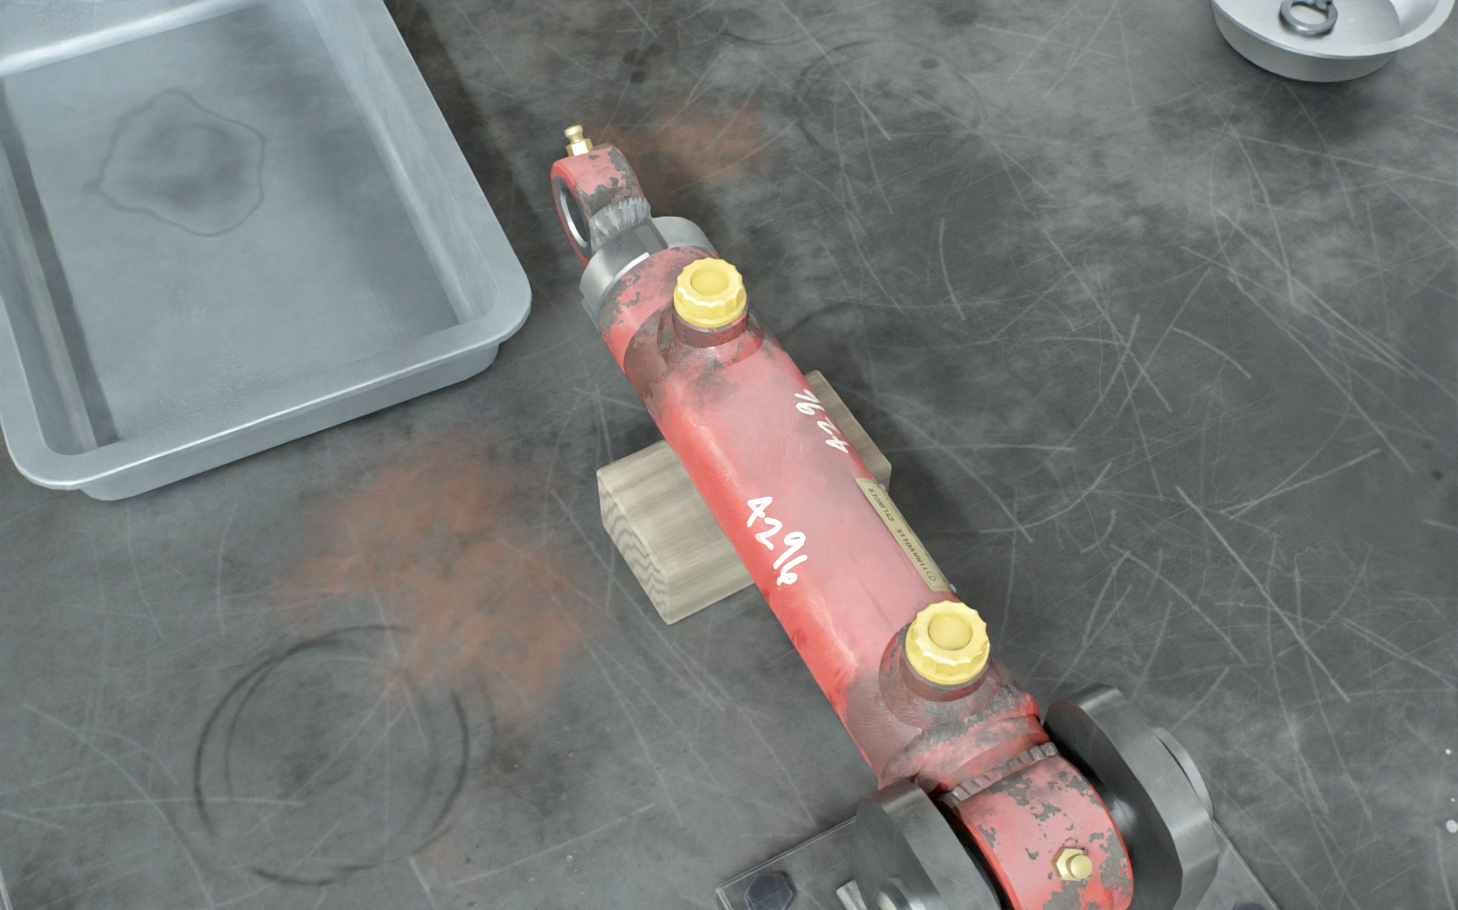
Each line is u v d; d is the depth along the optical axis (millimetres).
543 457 637
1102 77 758
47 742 569
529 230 702
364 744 570
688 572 574
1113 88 754
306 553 612
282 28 765
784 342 670
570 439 642
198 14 768
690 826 554
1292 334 674
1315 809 560
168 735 571
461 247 663
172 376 652
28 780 561
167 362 656
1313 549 617
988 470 636
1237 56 766
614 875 545
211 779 562
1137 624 599
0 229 675
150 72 748
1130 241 702
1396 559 615
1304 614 602
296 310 672
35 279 678
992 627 598
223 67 750
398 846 549
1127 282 689
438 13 778
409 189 706
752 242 700
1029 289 687
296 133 728
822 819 556
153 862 546
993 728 485
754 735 573
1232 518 624
